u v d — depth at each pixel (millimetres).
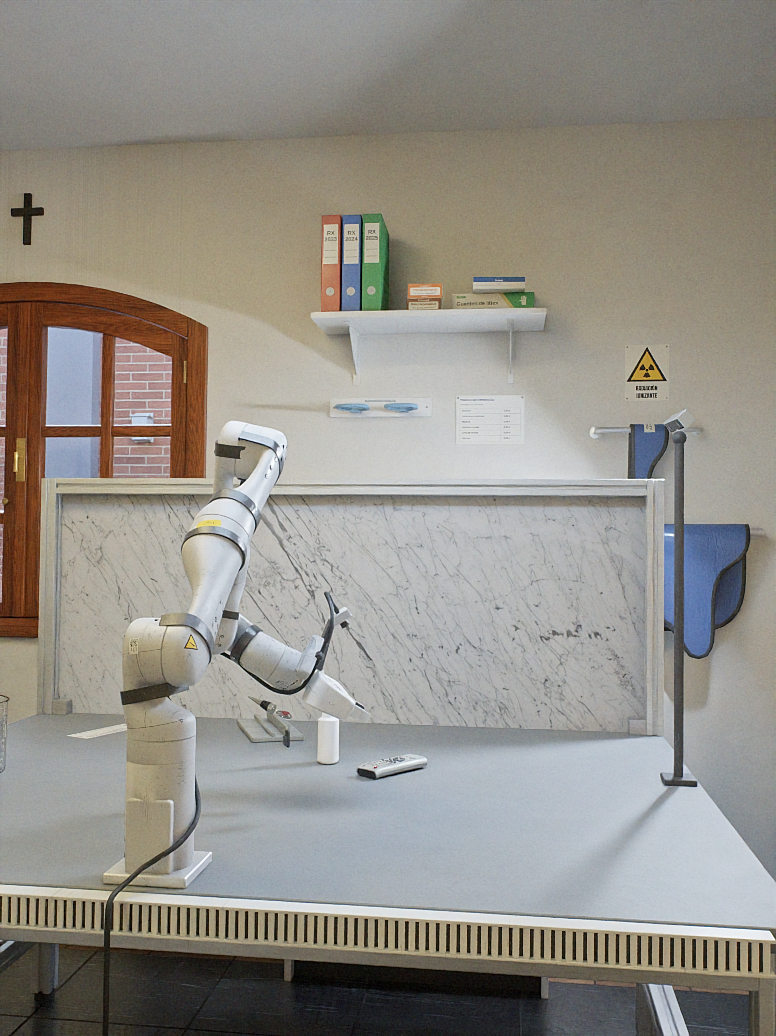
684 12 2380
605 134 3013
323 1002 2522
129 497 2579
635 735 2350
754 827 2898
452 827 1568
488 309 2814
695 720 2928
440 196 3074
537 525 2437
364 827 1563
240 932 1222
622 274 2994
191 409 3135
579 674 2413
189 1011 2466
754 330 2939
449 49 2570
